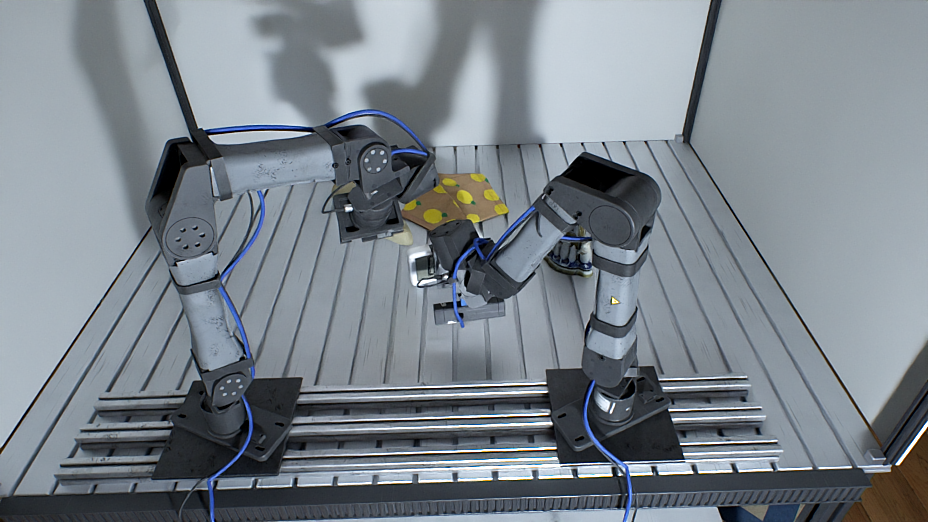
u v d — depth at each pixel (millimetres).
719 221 1437
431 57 1588
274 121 1690
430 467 927
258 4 1495
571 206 739
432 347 1138
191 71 1596
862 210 988
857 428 982
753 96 1349
